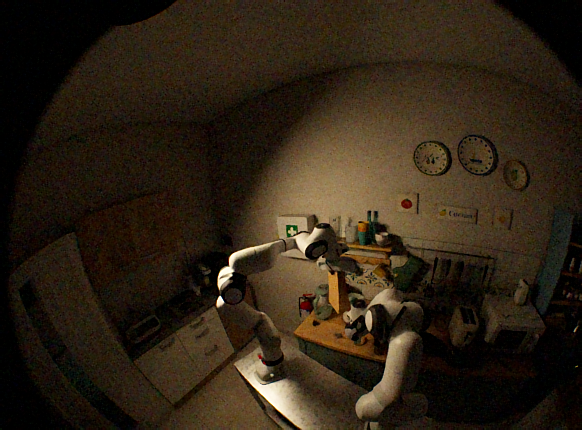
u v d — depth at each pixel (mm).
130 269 1086
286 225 1584
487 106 654
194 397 1405
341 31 533
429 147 987
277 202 1705
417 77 796
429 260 1273
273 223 1818
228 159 1783
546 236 727
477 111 714
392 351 478
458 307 1111
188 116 1350
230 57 659
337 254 924
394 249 1373
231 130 1622
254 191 1780
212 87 971
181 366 1331
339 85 1051
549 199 633
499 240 966
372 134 1129
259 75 978
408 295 1450
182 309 1516
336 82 1047
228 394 1523
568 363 457
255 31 467
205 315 1609
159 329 1238
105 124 624
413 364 437
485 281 1099
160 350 1153
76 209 655
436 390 964
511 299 941
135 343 1008
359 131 1157
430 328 1216
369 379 1196
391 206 1275
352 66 935
